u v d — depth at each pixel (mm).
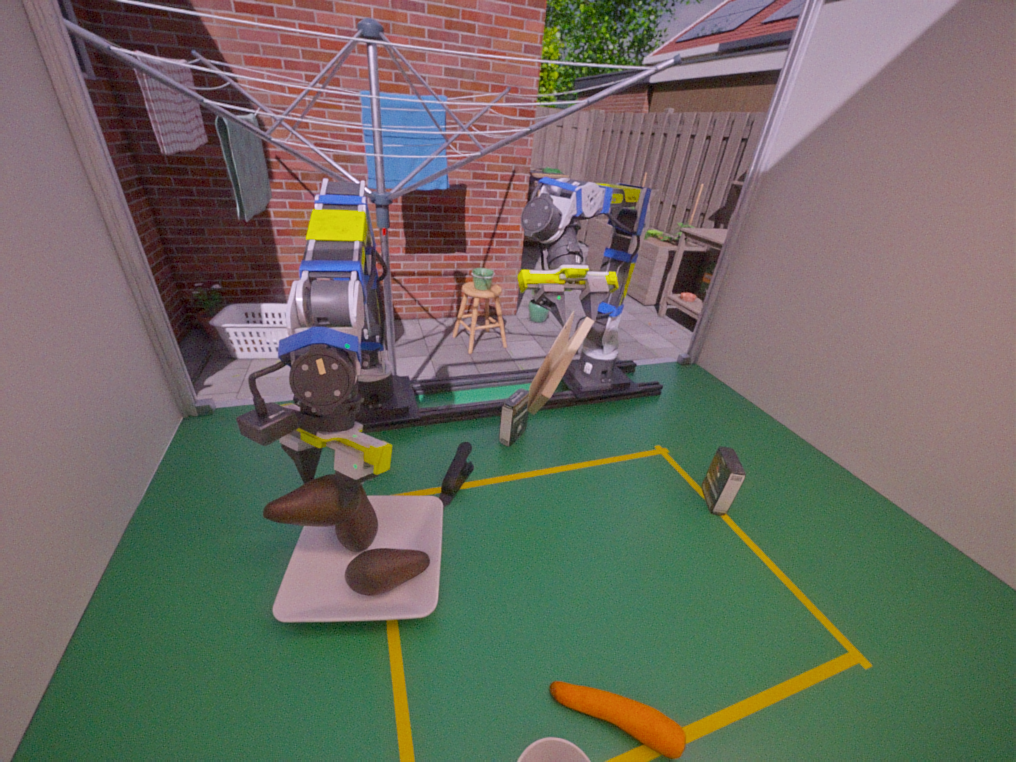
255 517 697
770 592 654
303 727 462
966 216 702
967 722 514
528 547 692
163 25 2282
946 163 718
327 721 469
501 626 577
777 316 1054
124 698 469
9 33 513
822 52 886
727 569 685
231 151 1532
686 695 521
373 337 818
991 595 677
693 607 623
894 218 800
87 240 637
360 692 496
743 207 1080
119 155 2378
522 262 5513
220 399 2432
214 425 888
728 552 714
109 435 642
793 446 993
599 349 1074
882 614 635
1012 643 608
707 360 1289
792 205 987
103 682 480
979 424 714
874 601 653
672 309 4412
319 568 607
